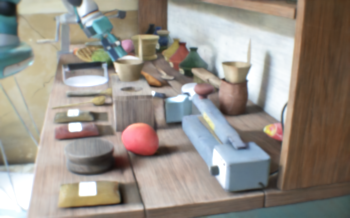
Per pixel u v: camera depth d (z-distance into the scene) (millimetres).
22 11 2097
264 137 942
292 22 931
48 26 2160
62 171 768
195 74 1367
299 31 595
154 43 1780
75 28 2198
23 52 1502
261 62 1121
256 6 724
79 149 765
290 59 959
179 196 685
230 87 1055
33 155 2426
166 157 835
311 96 638
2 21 1578
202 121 918
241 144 709
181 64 1469
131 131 820
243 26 1221
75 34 2211
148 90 982
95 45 1937
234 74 1042
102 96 1180
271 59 1059
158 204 659
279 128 875
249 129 991
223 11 1379
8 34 1588
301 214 734
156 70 1607
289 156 674
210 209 679
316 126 663
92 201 644
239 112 1084
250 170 676
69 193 659
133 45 1959
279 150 870
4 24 1579
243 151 699
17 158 2410
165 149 874
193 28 1769
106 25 1179
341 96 652
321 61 618
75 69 1397
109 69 1622
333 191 731
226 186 680
